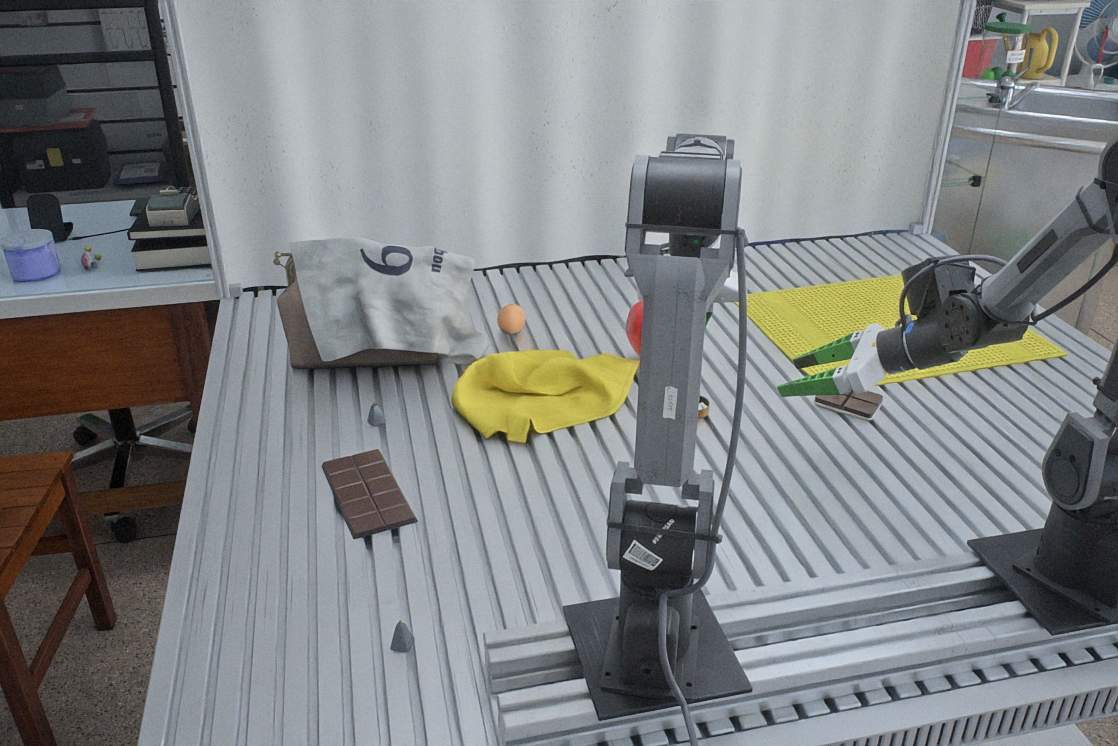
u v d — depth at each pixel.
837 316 1.578
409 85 1.580
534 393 1.357
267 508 1.135
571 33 1.601
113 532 2.469
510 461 1.241
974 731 0.889
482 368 1.351
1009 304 0.975
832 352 1.229
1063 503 0.903
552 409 1.317
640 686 0.831
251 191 1.612
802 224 1.877
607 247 1.808
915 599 0.962
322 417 1.312
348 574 1.034
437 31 1.544
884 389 1.388
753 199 1.826
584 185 1.742
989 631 0.904
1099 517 0.903
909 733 0.868
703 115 1.714
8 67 2.416
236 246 1.648
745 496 1.155
